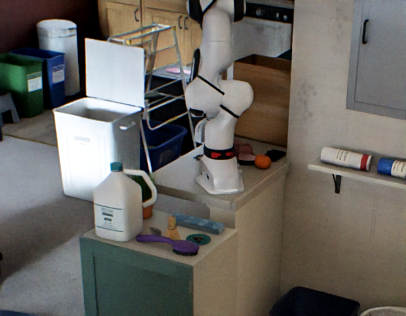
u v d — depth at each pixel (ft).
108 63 16.903
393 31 10.009
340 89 10.618
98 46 16.845
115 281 9.675
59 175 18.191
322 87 10.702
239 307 11.018
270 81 11.532
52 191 17.391
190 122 19.067
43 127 20.899
